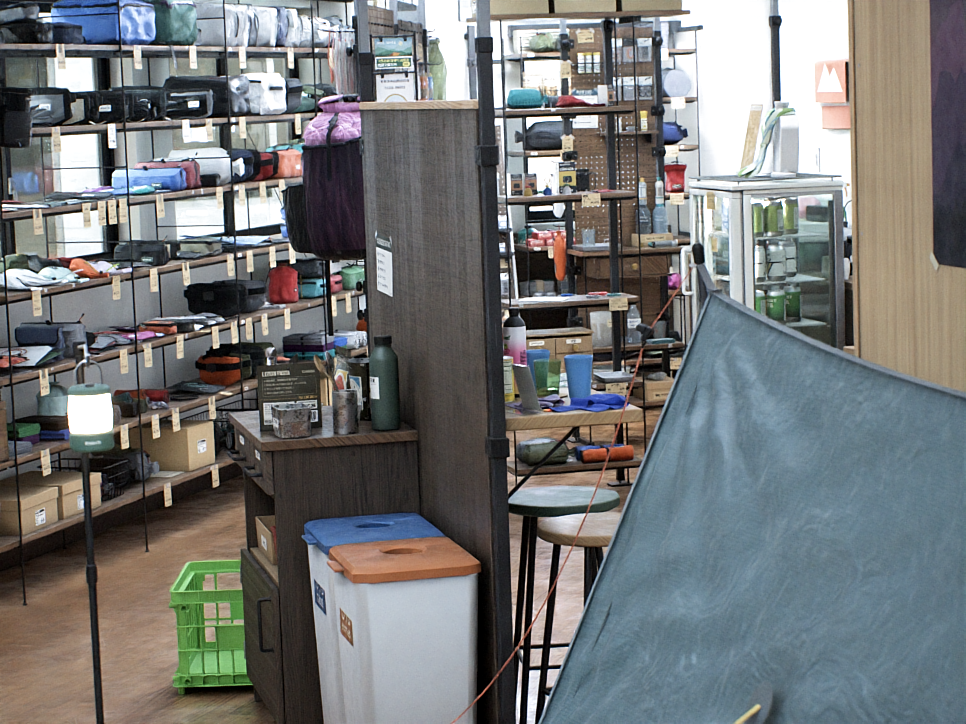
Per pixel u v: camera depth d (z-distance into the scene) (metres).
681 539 3.474
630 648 3.513
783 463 3.243
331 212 7.364
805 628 2.997
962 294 3.785
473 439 5.248
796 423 3.269
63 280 7.947
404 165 5.784
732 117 12.099
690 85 11.587
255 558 6.215
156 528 9.009
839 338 7.942
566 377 5.683
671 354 11.740
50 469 7.870
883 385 3.041
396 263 5.953
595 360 11.725
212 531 8.905
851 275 8.219
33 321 8.500
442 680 5.174
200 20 9.253
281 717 5.820
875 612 2.856
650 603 3.519
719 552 3.352
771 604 3.120
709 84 12.049
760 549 3.240
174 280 9.603
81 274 8.202
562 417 5.156
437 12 11.662
